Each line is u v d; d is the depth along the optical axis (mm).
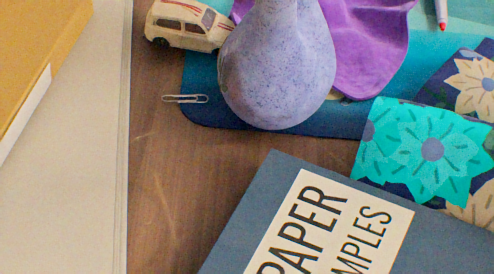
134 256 601
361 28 753
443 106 694
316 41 642
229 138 673
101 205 616
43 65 660
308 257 580
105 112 670
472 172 610
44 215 606
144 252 604
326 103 700
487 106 686
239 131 678
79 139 651
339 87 701
